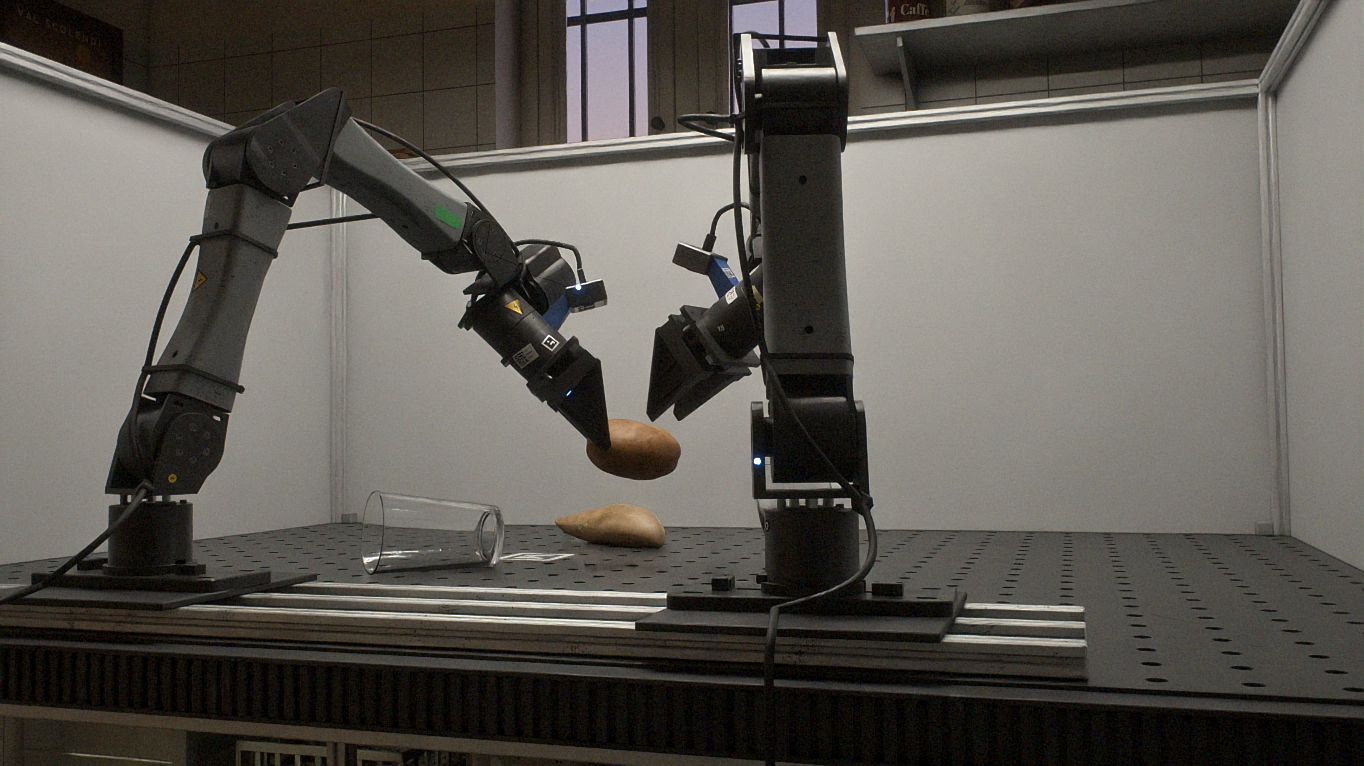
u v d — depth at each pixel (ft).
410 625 2.707
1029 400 5.590
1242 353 5.316
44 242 4.847
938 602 2.496
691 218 6.140
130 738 8.590
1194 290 5.387
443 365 6.553
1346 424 4.071
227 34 10.561
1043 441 5.564
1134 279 5.467
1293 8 7.451
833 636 2.359
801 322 2.786
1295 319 4.935
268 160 3.444
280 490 6.251
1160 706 2.088
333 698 2.604
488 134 9.718
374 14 10.102
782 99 2.952
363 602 3.009
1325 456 4.422
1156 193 5.452
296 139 3.519
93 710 2.801
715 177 6.108
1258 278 5.307
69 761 8.751
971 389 5.674
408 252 6.647
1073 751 2.130
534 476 6.359
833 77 2.968
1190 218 5.403
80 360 5.008
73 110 5.007
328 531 6.092
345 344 6.731
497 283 4.140
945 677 2.307
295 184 3.511
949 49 8.171
